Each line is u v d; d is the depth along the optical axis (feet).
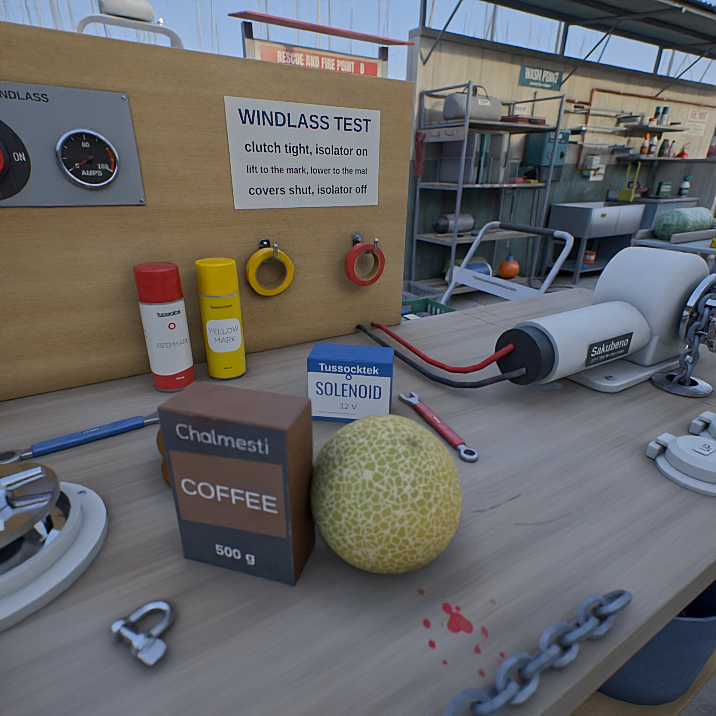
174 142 2.304
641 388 2.573
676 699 2.919
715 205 18.081
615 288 2.695
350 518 1.194
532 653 1.161
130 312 2.470
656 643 2.604
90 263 2.293
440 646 1.171
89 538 1.430
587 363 2.338
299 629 1.206
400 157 3.023
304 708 1.035
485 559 1.430
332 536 1.249
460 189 11.676
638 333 2.536
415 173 12.614
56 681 1.084
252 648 1.158
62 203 2.141
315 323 3.121
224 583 1.333
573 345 2.247
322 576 1.360
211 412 1.177
